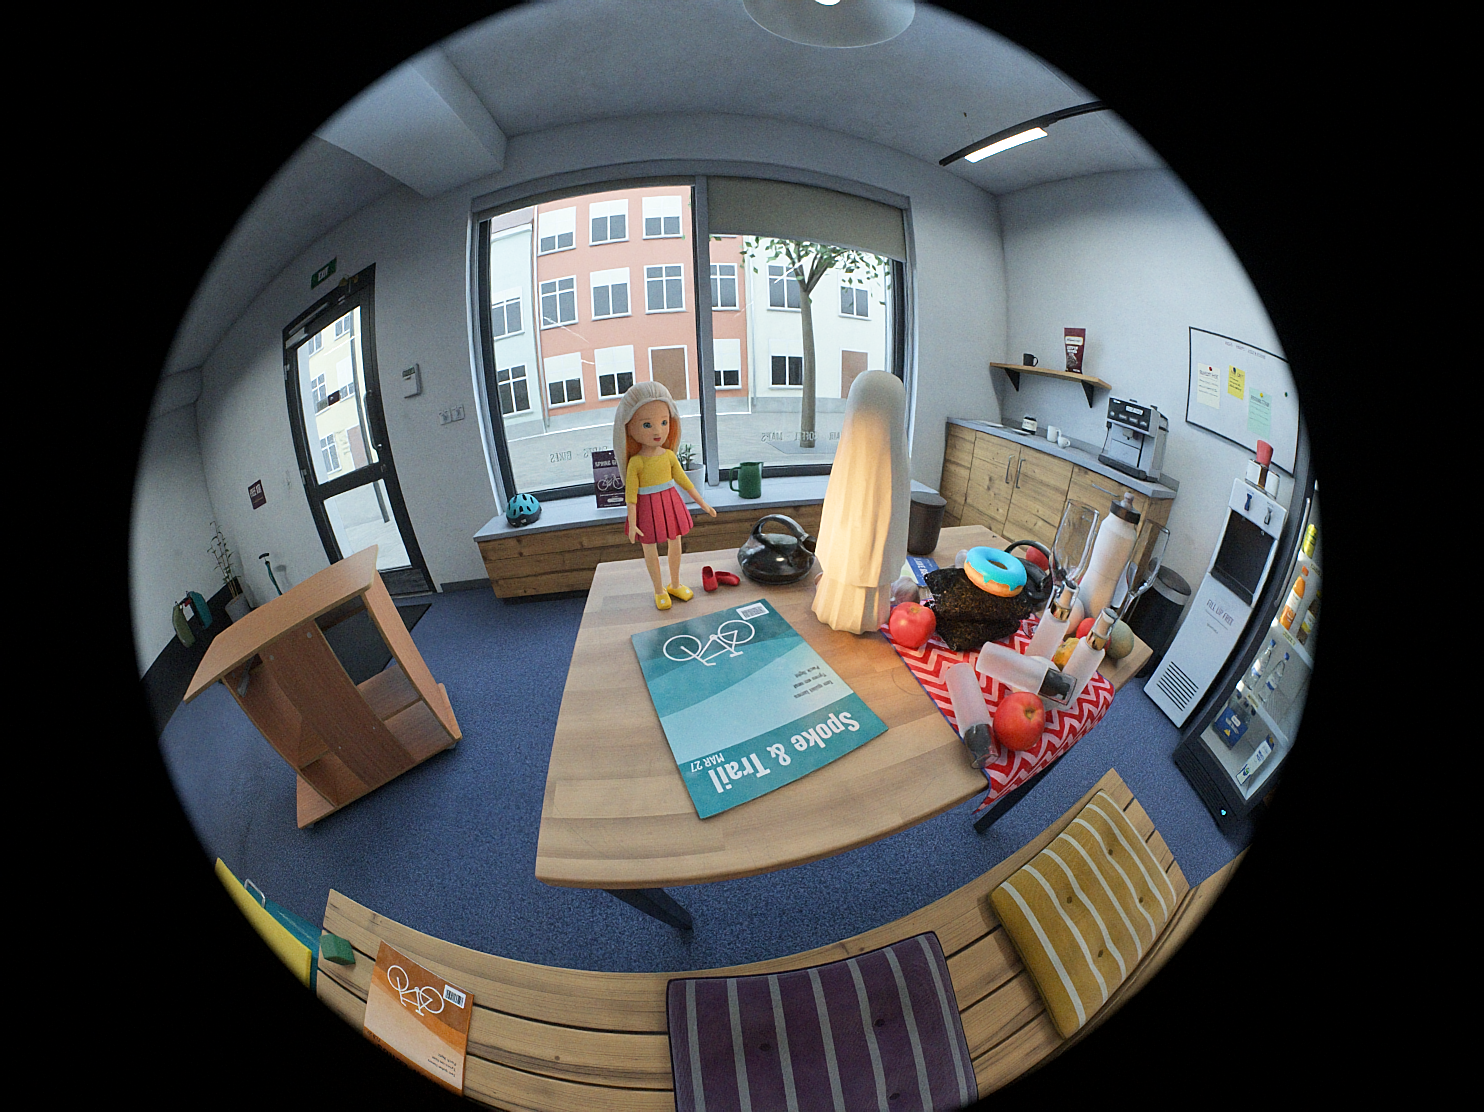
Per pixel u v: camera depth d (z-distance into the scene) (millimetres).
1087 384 1185
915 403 1935
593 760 313
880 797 264
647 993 228
